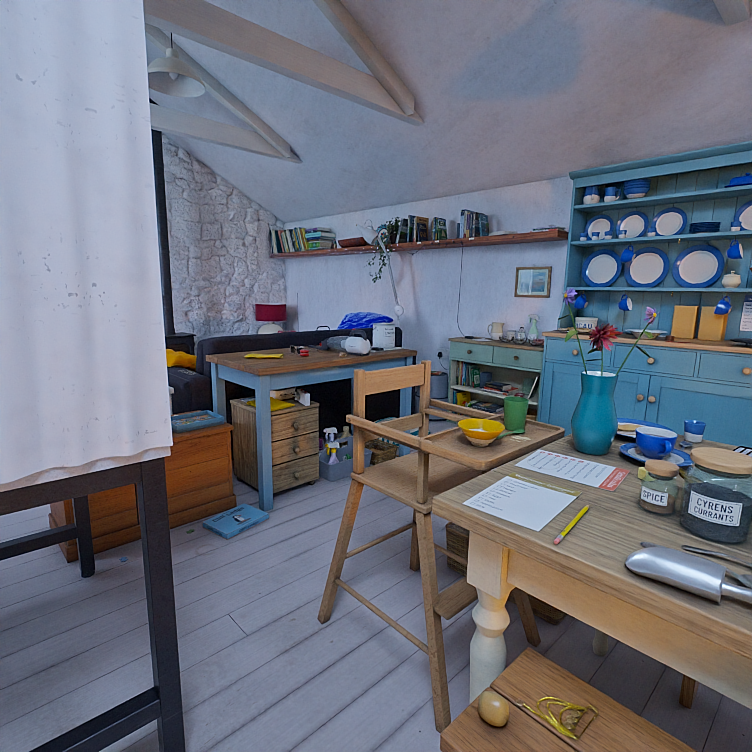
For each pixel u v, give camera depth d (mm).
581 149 3112
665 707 1299
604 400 1114
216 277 5588
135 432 896
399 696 1320
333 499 2549
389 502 2525
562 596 792
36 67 725
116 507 2033
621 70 2484
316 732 1208
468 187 3958
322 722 1236
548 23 2379
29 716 1239
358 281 5187
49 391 807
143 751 1151
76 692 1315
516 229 3738
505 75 2765
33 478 814
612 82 2568
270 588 1784
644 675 1407
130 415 882
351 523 1527
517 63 2661
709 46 2216
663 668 1434
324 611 1589
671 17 2153
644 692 1346
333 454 2805
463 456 1101
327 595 1580
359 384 1428
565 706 787
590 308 3359
